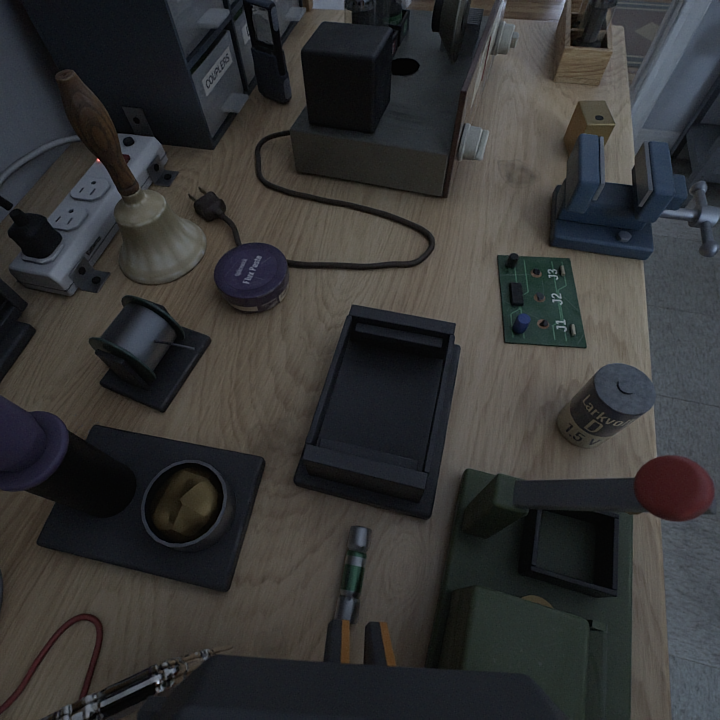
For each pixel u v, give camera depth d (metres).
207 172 0.465
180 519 0.253
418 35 0.481
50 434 0.218
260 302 0.352
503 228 0.397
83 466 0.235
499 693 0.114
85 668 0.250
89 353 0.360
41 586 0.273
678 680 0.851
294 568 0.269
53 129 0.505
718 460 1.054
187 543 0.248
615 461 0.288
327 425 0.302
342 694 0.111
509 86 0.507
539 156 0.443
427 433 0.294
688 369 1.178
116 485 0.266
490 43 0.417
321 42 0.357
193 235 0.401
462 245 0.390
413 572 0.264
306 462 0.260
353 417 0.303
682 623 0.897
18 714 0.241
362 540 0.263
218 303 0.376
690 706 0.829
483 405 0.314
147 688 0.160
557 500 0.176
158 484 0.277
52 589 0.272
